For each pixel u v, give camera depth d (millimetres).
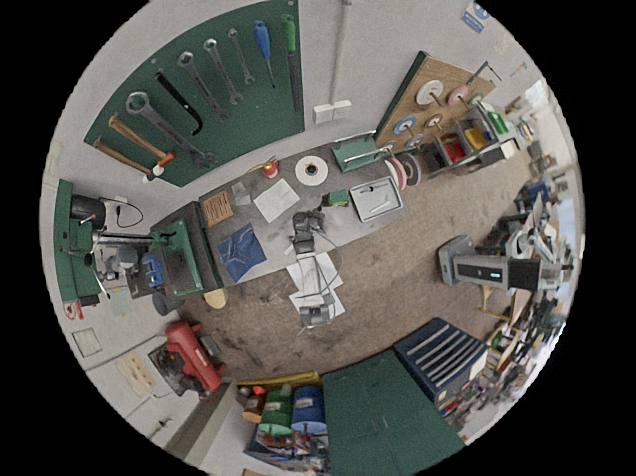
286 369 1501
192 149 457
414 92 532
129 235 482
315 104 586
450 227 1697
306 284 503
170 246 813
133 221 682
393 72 461
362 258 1657
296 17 187
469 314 1554
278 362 1513
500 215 1727
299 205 899
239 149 667
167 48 119
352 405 862
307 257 552
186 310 1562
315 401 1106
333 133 864
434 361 902
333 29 250
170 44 114
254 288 1616
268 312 1588
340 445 403
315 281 507
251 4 115
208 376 1102
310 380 1381
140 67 108
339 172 921
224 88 340
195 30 120
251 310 1587
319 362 1518
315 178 892
